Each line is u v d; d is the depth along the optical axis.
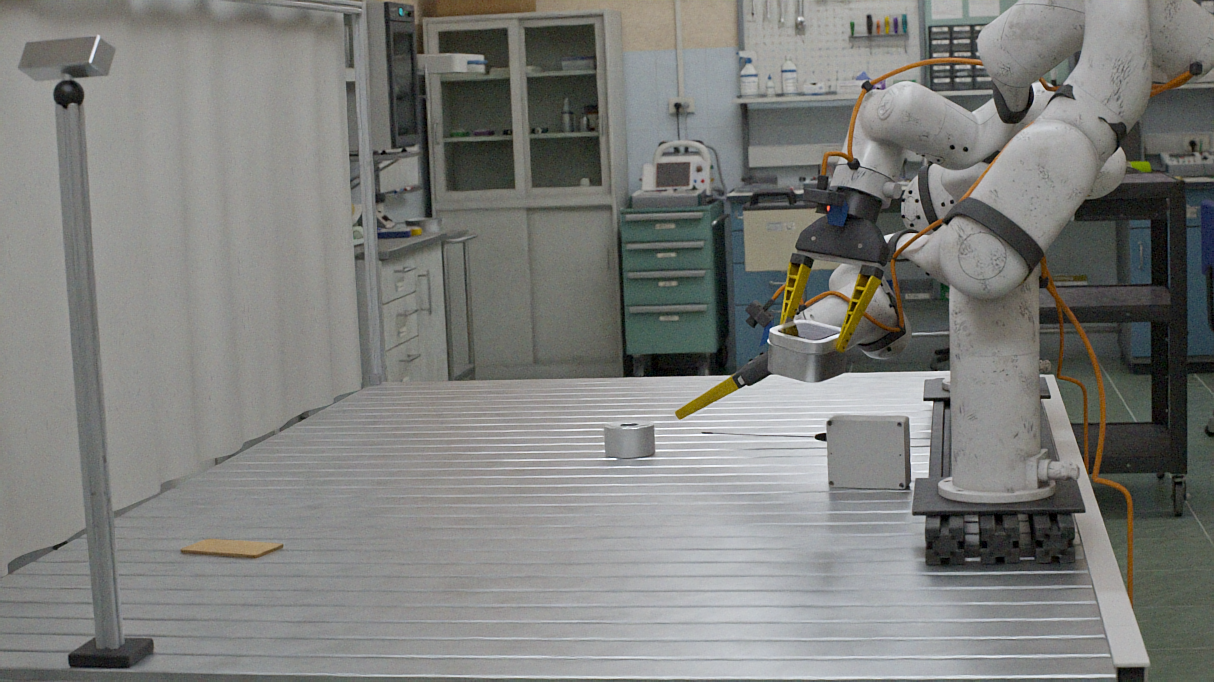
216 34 2.912
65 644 1.871
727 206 10.096
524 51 9.726
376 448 2.897
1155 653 4.764
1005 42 2.241
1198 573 5.511
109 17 2.516
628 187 10.146
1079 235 9.858
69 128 1.749
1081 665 1.668
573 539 2.246
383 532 2.323
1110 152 2.080
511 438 2.935
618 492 2.502
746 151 9.998
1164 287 6.698
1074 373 9.394
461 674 1.729
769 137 10.022
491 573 2.099
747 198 9.320
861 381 3.349
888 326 2.677
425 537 2.289
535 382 3.505
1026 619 1.824
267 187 3.081
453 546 2.235
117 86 2.538
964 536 2.039
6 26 2.226
